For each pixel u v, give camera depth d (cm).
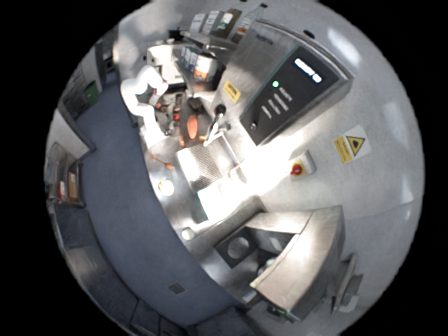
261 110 28.4
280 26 7.6
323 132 31.8
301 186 50.5
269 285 18.8
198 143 81.9
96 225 59.7
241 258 63.5
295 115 21.7
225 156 88.5
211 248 62.5
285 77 17.8
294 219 45.1
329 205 39.2
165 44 33.8
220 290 113.2
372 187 18.6
